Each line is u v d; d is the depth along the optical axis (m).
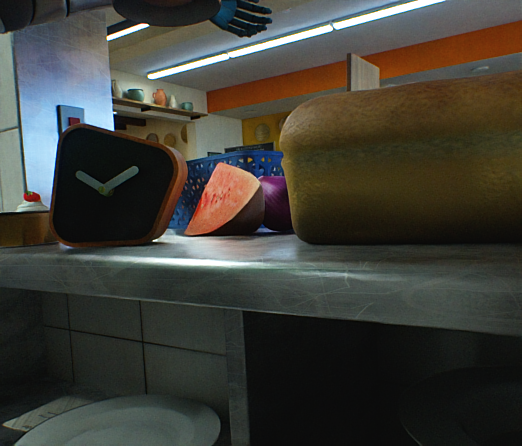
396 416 0.575
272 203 0.577
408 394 0.416
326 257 0.309
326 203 0.374
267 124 9.184
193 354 0.751
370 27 5.831
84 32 1.061
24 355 0.935
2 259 0.491
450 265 0.253
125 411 0.740
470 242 0.349
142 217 0.519
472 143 0.323
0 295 0.899
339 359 0.491
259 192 0.548
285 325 0.406
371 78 2.985
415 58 6.584
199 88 8.378
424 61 6.522
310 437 0.440
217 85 8.237
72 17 1.037
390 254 0.306
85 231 0.528
